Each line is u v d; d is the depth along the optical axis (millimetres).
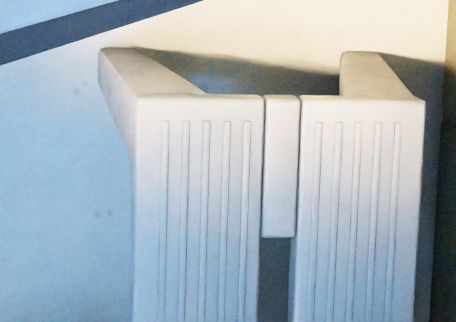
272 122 1158
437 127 1434
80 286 1406
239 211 1168
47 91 1363
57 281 1401
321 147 1168
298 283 1189
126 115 1199
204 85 1386
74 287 1405
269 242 1429
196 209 1162
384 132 1175
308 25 1392
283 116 1159
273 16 1384
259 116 1155
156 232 1160
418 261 1459
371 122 1172
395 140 1177
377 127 1172
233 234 1171
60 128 1372
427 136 1434
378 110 1171
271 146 1162
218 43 1381
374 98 1178
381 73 1295
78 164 1381
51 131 1371
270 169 1165
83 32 65
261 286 1436
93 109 1373
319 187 1174
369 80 1260
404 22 1407
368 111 1169
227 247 1173
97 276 1406
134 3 69
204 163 1154
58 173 1380
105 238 1400
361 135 1171
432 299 1454
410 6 1405
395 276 1202
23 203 1380
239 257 1176
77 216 1391
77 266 1401
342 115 1167
